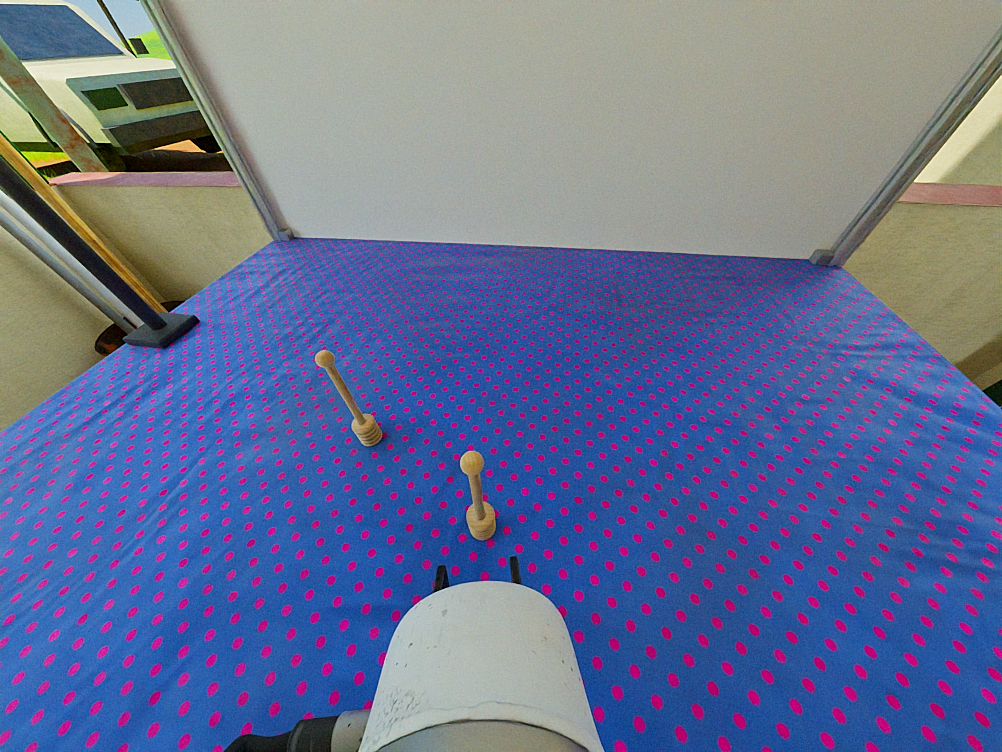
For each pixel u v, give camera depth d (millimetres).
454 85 404
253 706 174
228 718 171
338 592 210
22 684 182
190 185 755
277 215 589
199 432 304
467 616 112
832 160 390
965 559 206
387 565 220
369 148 477
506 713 75
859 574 203
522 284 463
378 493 256
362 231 582
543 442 282
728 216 457
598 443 279
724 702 167
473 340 381
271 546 231
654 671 177
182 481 270
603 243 519
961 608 189
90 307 924
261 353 381
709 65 351
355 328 407
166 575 220
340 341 390
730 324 382
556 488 252
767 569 208
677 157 418
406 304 440
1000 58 295
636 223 488
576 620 195
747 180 422
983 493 234
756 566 210
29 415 328
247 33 401
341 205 552
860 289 421
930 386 305
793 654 179
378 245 574
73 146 1034
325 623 199
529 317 408
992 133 788
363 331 402
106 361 384
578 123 410
